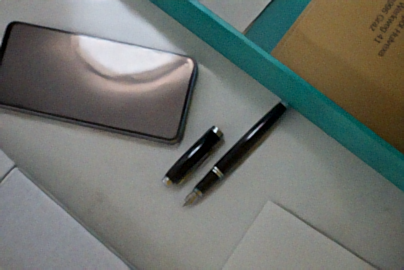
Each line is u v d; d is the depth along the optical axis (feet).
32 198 2.362
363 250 2.449
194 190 2.448
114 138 2.517
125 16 2.607
